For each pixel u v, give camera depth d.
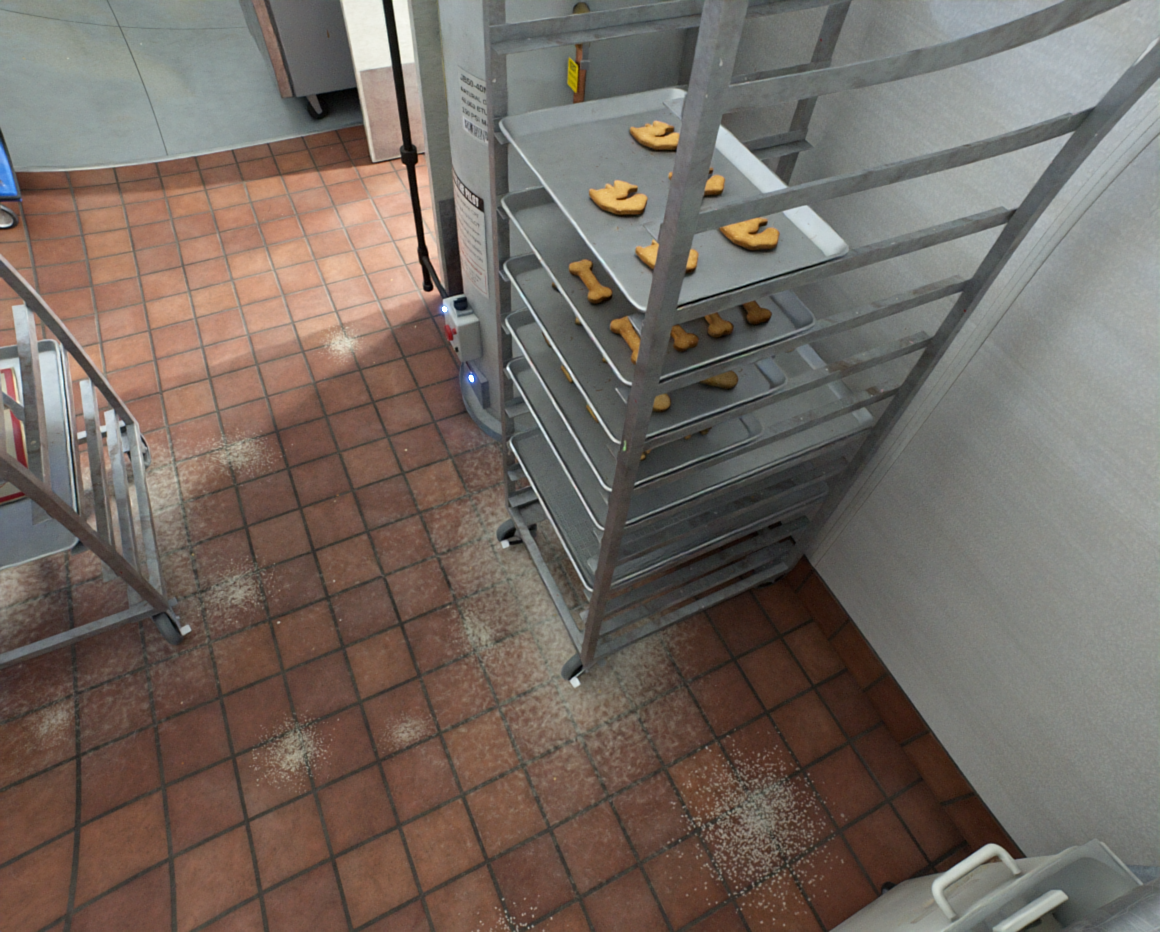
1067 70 0.968
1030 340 1.119
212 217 2.846
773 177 0.982
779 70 1.184
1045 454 1.162
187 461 2.158
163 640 1.832
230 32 3.737
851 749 1.796
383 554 2.022
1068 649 1.250
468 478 2.194
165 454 2.167
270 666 1.814
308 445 2.224
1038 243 1.055
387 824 1.623
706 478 1.334
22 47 3.375
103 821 1.591
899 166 0.788
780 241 0.931
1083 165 0.976
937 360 1.222
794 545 1.818
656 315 0.762
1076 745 1.310
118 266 2.641
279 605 1.912
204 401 2.297
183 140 3.146
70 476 1.507
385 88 2.889
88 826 1.586
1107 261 0.984
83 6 3.653
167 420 2.242
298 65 3.046
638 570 1.496
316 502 2.106
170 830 1.585
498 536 1.998
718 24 0.517
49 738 1.683
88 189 2.887
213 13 3.825
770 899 1.587
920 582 1.550
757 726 1.814
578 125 1.064
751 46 1.466
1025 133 0.851
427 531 2.075
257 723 1.730
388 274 2.715
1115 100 0.862
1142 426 1.014
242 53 3.629
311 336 2.497
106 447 2.166
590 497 1.290
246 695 1.767
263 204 2.917
